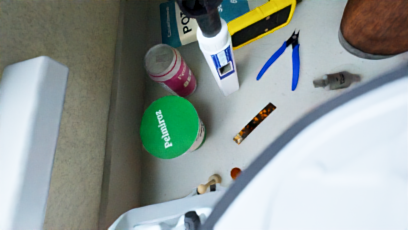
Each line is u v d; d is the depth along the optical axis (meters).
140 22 0.437
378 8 0.223
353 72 0.304
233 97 0.356
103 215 0.280
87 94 0.289
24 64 0.182
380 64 0.295
